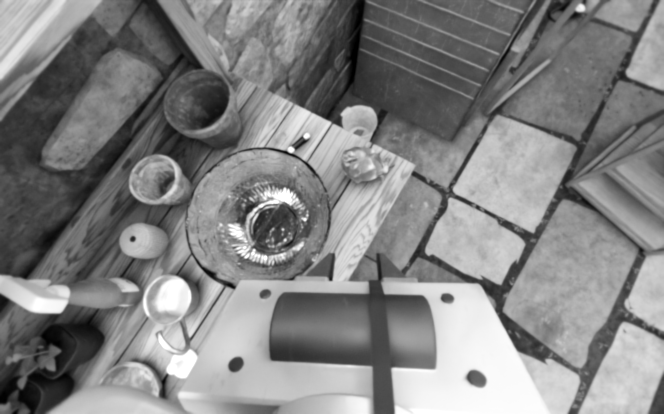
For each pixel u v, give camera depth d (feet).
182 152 2.285
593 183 4.436
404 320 0.350
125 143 2.092
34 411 1.722
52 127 1.648
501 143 4.924
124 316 2.050
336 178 2.122
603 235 4.470
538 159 4.808
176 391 1.911
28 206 1.718
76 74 1.606
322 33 3.642
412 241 4.715
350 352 0.347
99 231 2.096
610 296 4.285
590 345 4.176
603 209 4.409
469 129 5.028
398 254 4.691
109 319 2.055
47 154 1.662
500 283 4.461
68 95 1.635
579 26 4.408
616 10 5.251
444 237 4.684
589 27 5.231
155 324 2.018
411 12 3.409
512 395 0.306
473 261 4.565
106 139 1.925
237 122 2.099
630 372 4.060
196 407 0.344
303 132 2.226
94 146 1.876
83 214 1.921
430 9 3.260
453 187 4.843
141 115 2.081
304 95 4.042
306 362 0.358
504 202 4.712
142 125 2.109
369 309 0.366
